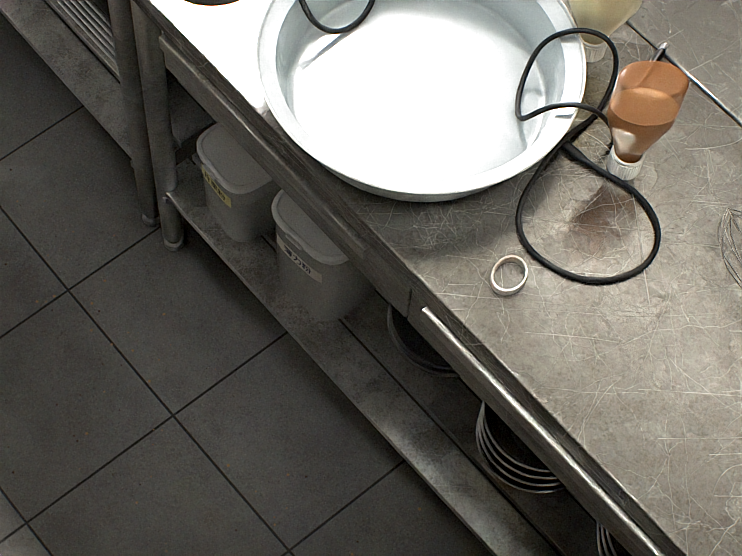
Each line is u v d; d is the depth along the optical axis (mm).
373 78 1766
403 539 2330
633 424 1573
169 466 2368
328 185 1697
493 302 1635
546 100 1760
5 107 2682
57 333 2470
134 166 2414
